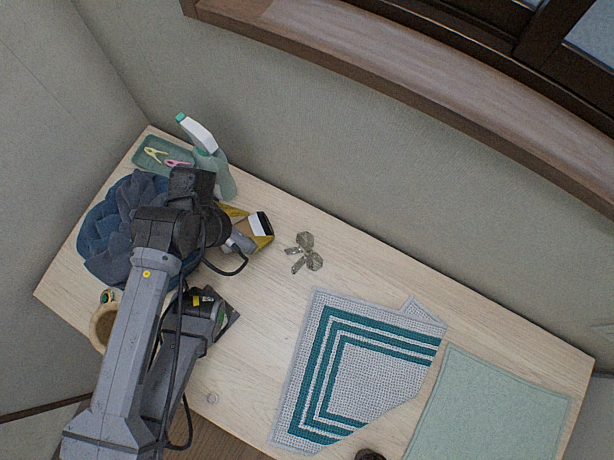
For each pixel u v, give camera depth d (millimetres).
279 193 736
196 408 618
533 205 365
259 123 539
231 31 350
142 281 340
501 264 535
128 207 626
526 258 474
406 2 313
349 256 699
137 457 272
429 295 677
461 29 304
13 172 515
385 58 312
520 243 449
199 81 508
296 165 612
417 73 308
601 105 275
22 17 394
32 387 811
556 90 292
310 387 627
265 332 658
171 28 412
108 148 715
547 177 301
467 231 503
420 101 311
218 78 475
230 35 375
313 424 607
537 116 297
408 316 661
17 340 693
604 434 583
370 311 665
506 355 642
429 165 412
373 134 416
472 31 304
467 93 302
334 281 685
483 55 309
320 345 647
